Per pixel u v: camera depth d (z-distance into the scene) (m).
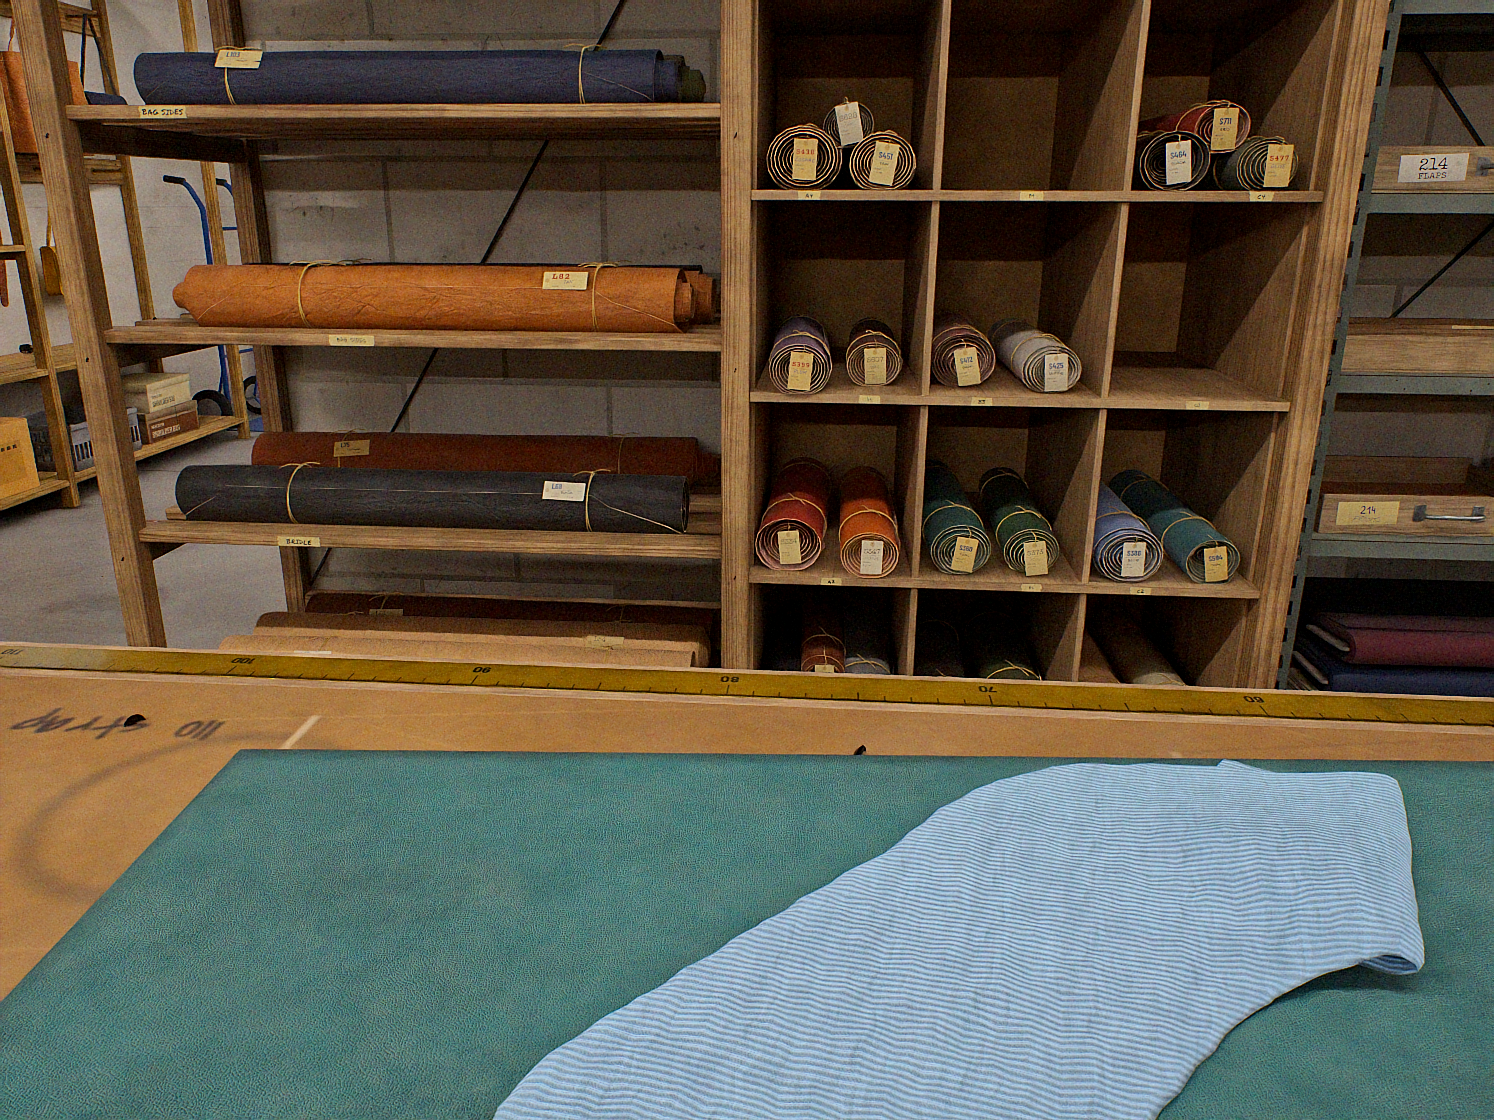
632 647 2.079
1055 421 1.993
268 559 3.329
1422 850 0.316
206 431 4.695
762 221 1.788
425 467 2.137
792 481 2.021
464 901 0.291
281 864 0.307
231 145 2.138
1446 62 2.005
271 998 0.256
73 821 0.330
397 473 1.903
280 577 3.170
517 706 0.407
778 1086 0.227
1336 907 0.269
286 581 2.469
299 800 0.340
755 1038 0.240
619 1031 0.242
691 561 2.425
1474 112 2.026
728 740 0.382
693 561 2.425
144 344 1.886
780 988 0.255
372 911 0.287
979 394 1.689
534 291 1.734
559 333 1.755
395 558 2.482
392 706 0.406
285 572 2.463
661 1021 0.245
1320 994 0.258
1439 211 1.683
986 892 0.291
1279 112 1.694
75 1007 0.252
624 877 0.302
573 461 2.113
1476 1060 0.238
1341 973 0.265
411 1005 0.253
